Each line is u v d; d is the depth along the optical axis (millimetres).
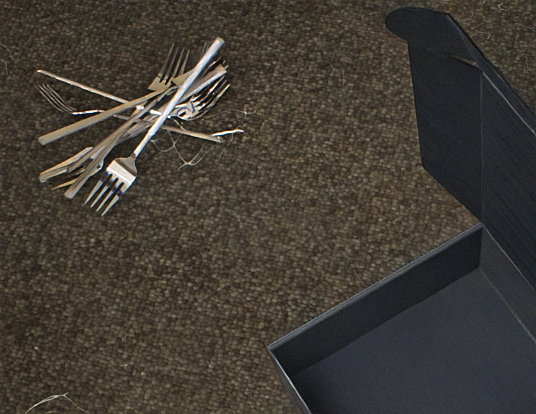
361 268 841
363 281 837
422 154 764
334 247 849
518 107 557
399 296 797
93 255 851
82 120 850
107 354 817
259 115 899
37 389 807
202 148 888
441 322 821
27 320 829
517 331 817
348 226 856
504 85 539
